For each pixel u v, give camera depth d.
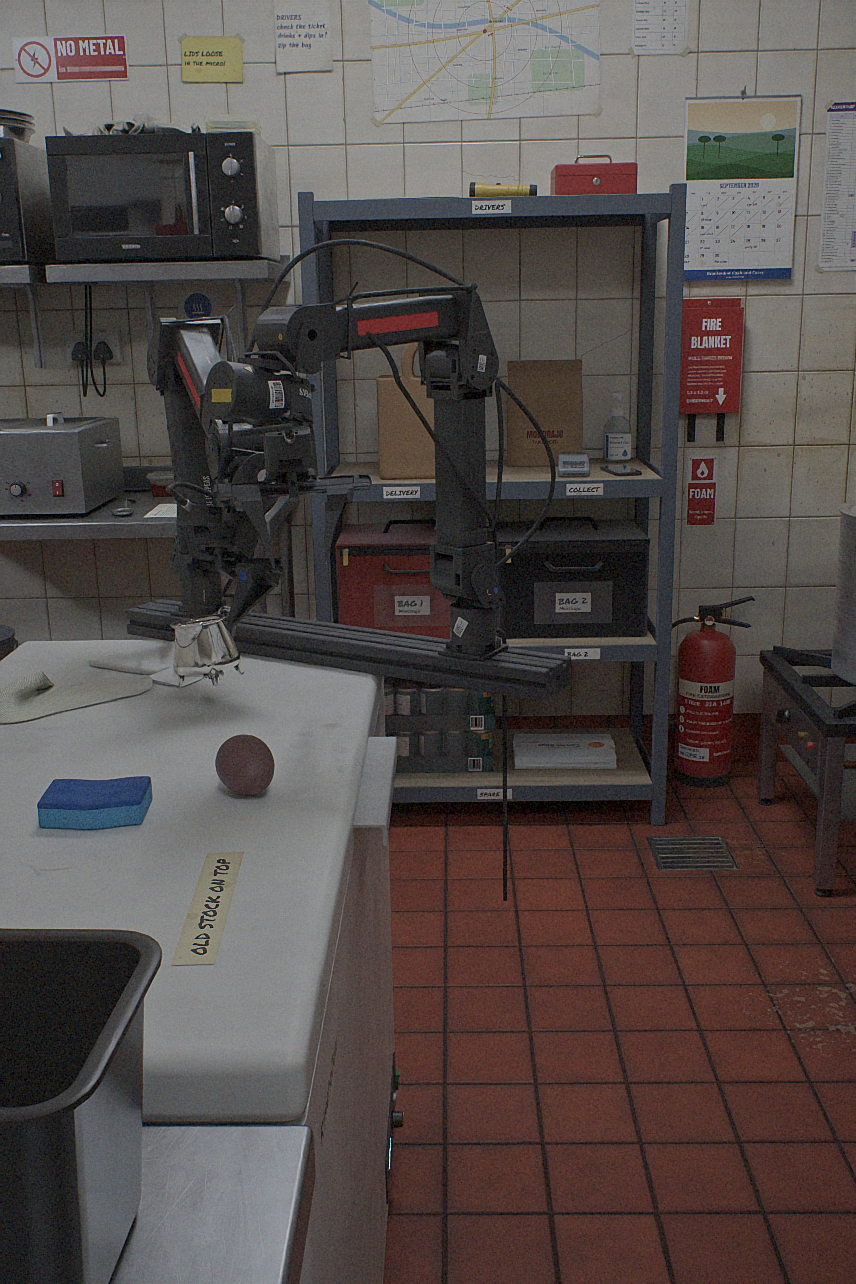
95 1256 0.578
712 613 3.406
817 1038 2.282
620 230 3.269
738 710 3.618
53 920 1.006
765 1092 2.129
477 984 2.487
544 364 3.234
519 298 3.321
